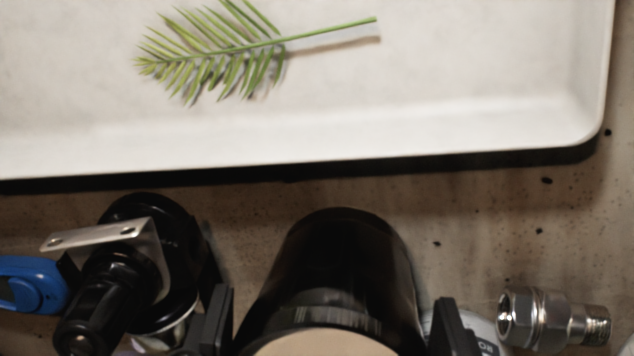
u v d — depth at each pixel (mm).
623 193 301
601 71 243
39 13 282
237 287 356
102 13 279
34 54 292
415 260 334
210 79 289
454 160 301
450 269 335
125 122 305
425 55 273
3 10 282
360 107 288
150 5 275
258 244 339
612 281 328
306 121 292
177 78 291
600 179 299
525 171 301
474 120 277
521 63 271
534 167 299
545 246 321
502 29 265
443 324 242
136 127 305
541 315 311
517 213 313
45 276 344
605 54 239
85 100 302
